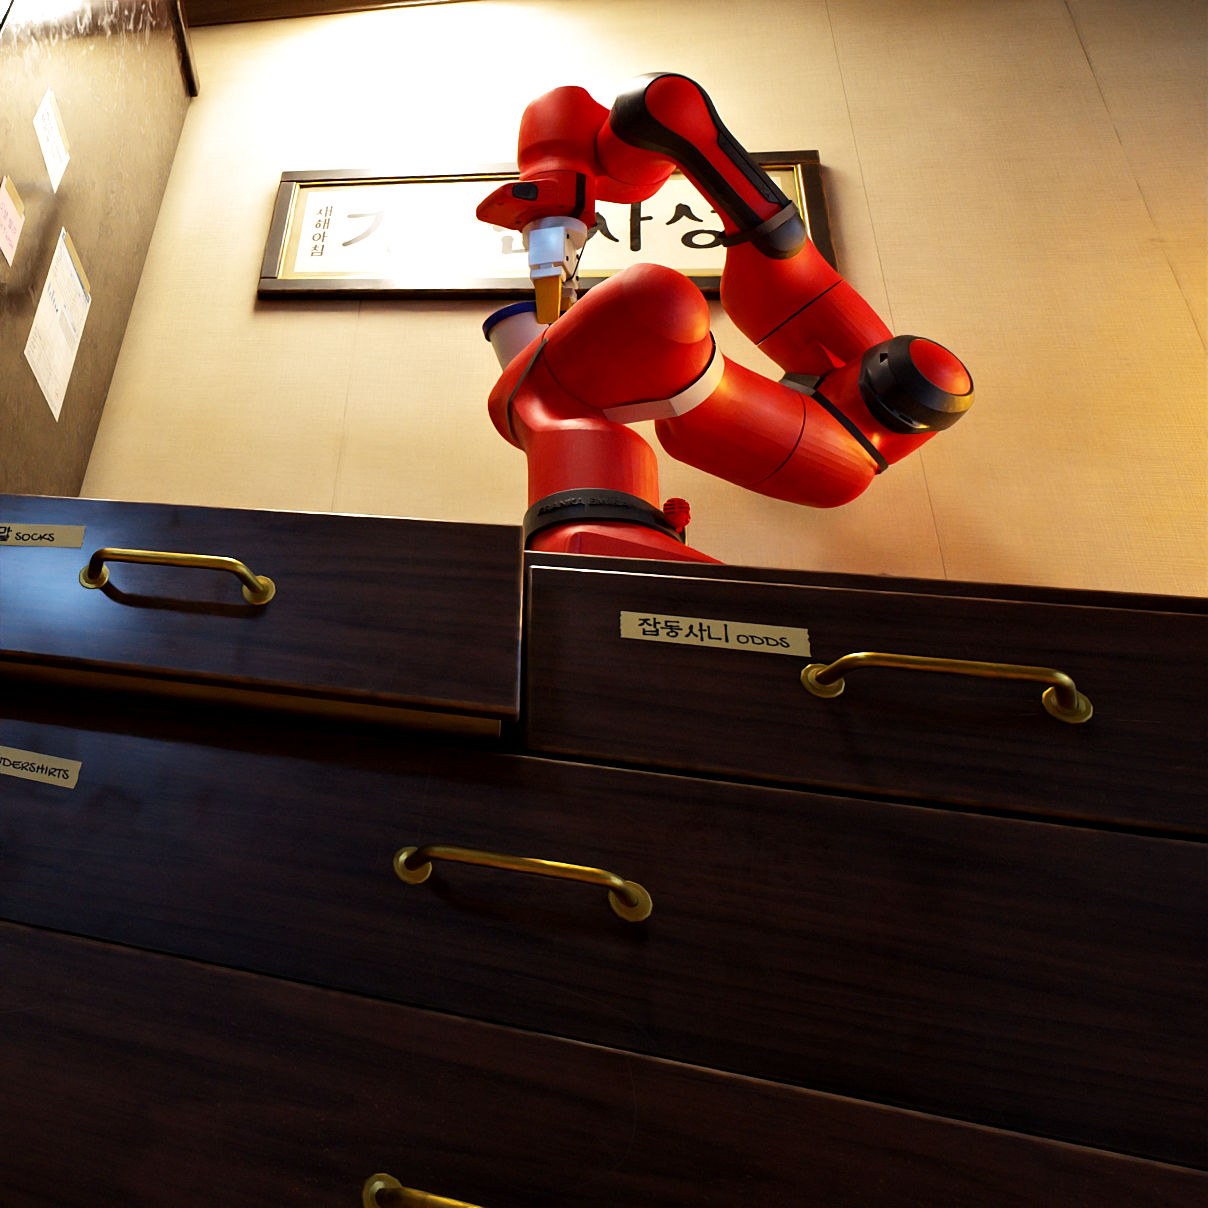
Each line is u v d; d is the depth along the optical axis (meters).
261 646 0.843
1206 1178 0.567
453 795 0.797
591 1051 0.666
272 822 0.819
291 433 1.615
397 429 1.571
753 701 0.781
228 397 1.685
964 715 0.741
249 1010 0.727
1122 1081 0.615
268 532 0.901
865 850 0.711
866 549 1.302
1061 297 1.424
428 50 2.040
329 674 0.816
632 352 1.099
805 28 1.822
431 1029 0.694
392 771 0.818
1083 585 1.217
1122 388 1.334
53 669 0.928
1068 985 0.645
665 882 0.730
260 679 0.828
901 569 1.278
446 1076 0.678
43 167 1.471
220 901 0.796
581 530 1.017
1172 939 0.645
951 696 0.750
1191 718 0.707
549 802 0.777
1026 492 1.292
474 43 2.017
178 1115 0.703
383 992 0.735
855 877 0.704
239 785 0.842
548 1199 0.630
